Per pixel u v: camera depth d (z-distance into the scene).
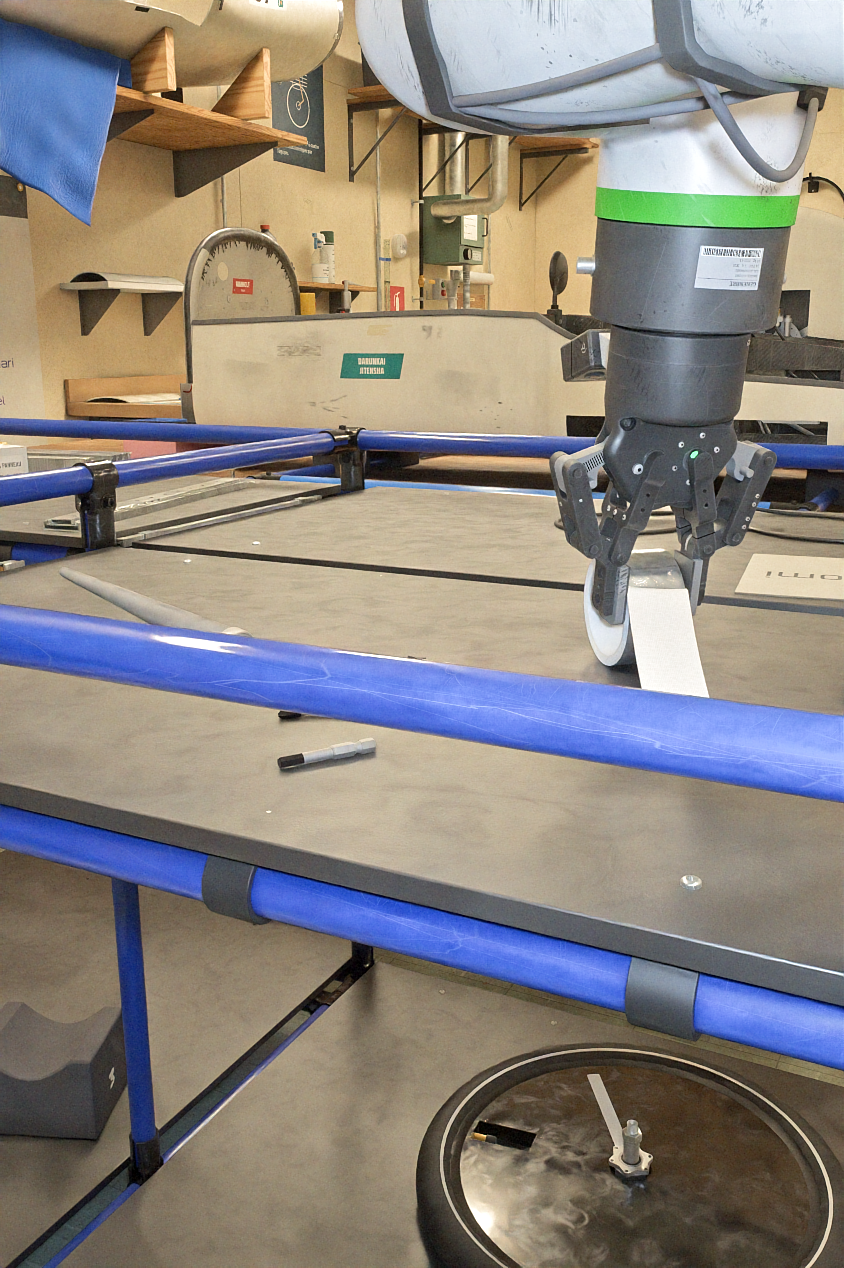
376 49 0.510
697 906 0.410
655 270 0.573
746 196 0.552
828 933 0.391
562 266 2.116
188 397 2.904
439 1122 1.362
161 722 0.613
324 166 5.263
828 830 0.473
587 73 0.389
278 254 2.782
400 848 0.459
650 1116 1.382
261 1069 1.559
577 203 7.353
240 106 3.862
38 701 0.651
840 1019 0.377
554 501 1.451
